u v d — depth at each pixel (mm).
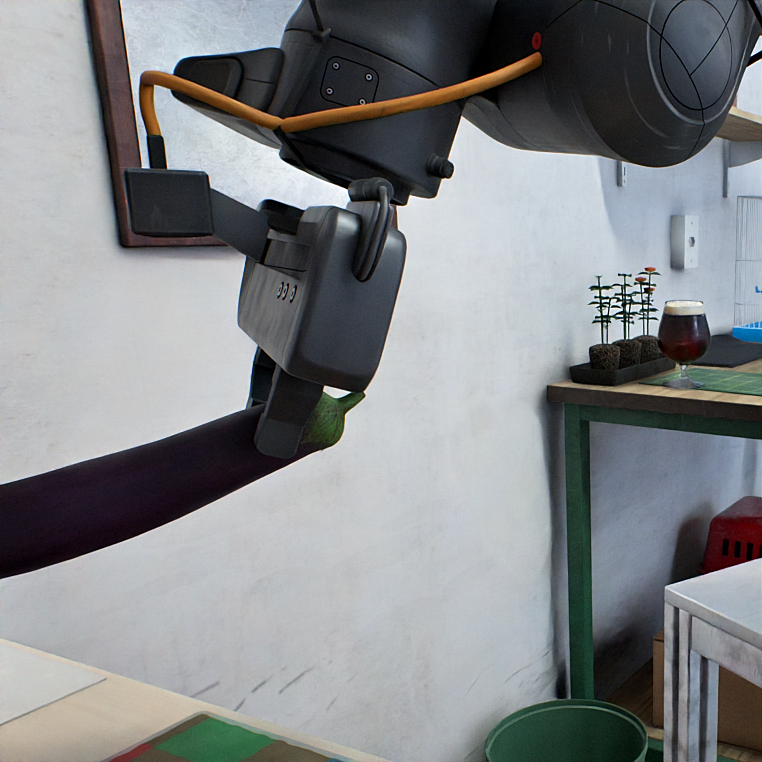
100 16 880
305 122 406
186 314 1014
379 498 1326
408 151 431
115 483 422
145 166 937
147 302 972
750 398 1544
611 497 1977
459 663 1549
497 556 1614
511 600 1671
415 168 437
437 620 1481
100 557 958
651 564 2204
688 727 893
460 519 1505
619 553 2043
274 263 480
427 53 426
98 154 907
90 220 908
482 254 1476
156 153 425
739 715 1748
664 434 2184
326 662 1269
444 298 1405
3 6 817
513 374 1593
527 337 1619
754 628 794
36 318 873
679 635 891
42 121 857
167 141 955
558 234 1670
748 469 2754
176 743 583
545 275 1647
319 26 407
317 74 411
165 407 1005
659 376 1767
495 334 1533
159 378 994
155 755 570
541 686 1803
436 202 1363
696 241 2136
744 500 2381
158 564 1019
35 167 856
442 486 1453
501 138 519
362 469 1289
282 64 420
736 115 1782
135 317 962
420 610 1440
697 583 894
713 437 2470
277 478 1155
